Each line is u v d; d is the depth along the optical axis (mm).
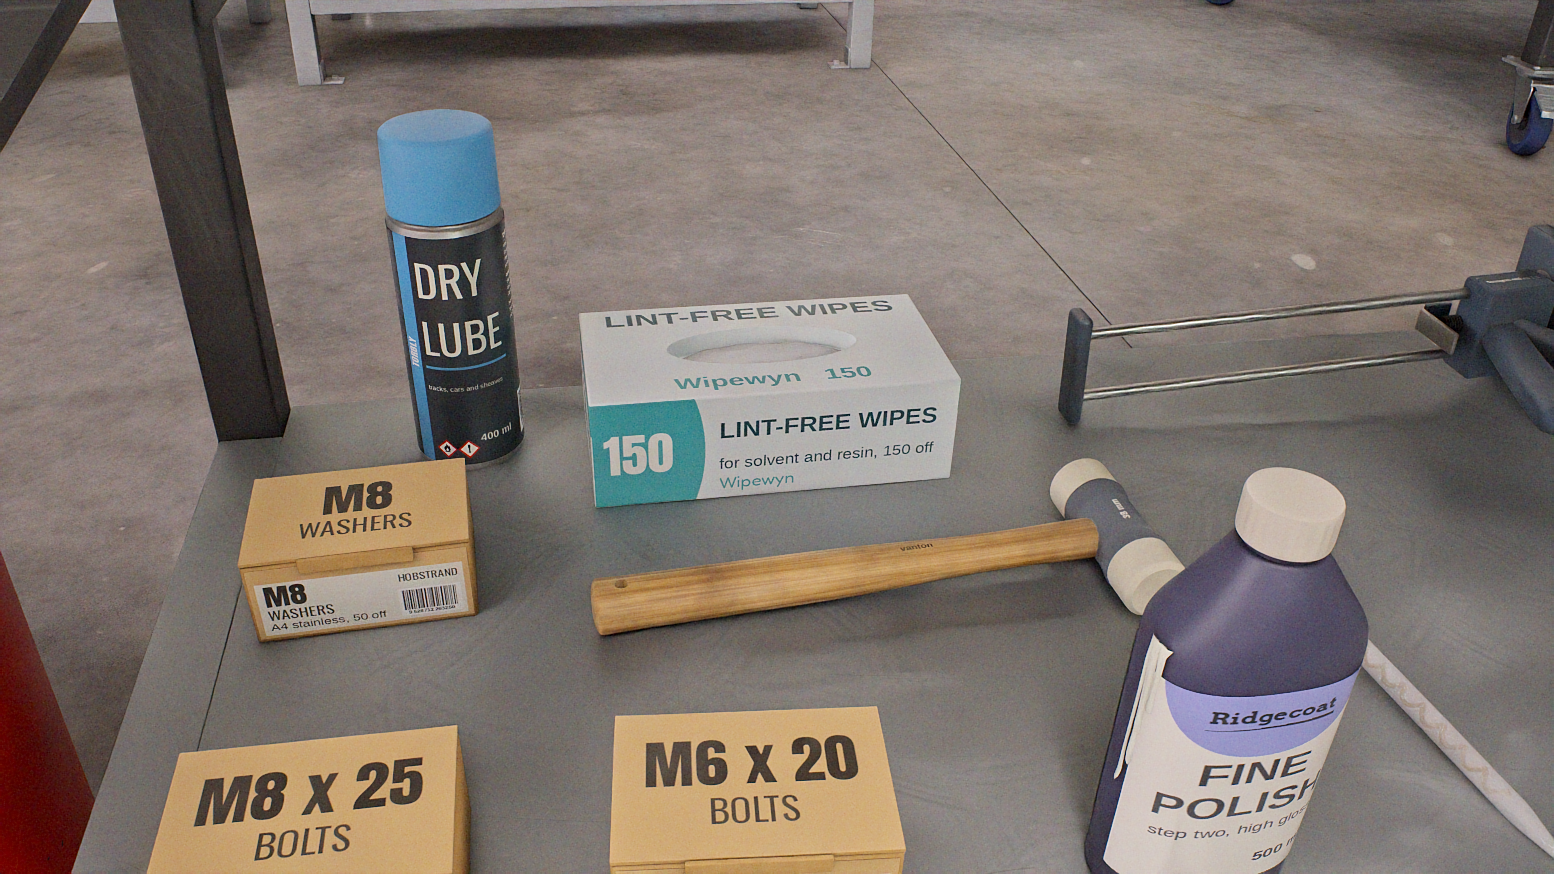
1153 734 449
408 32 2759
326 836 454
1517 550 709
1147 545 643
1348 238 1886
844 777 487
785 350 755
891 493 742
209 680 591
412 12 2916
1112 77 2599
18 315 1552
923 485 750
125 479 1251
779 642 627
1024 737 575
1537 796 549
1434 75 2720
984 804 541
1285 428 819
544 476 747
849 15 2557
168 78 652
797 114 2317
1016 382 861
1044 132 2271
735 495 734
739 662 614
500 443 750
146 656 603
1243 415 832
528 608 644
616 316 776
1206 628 424
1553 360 806
